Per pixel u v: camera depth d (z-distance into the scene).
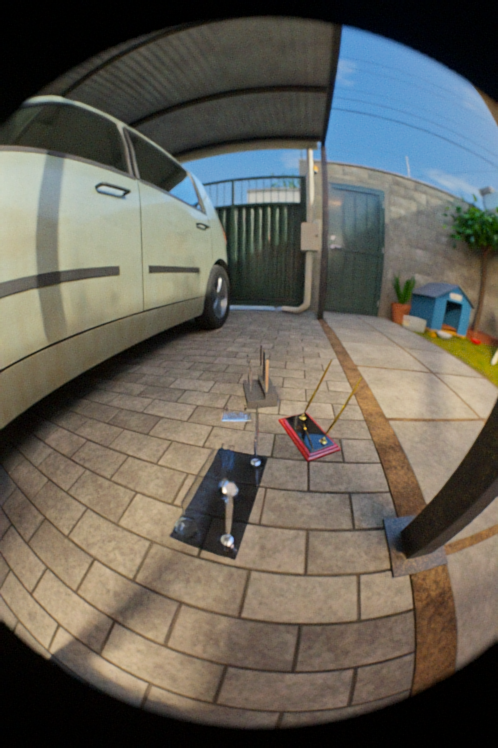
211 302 1.567
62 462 0.425
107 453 0.499
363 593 0.204
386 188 1.993
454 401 0.740
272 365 1.109
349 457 0.525
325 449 0.541
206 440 0.598
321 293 2.250
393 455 0.513
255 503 0.409
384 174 1.884
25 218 0.203
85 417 0.637
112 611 0.138
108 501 0.361
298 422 0.645
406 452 0.512
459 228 1.745
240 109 0.990
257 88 0.655
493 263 1.772
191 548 0.301
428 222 2.054
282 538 0.331
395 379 0.957
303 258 2.645
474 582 0.117
